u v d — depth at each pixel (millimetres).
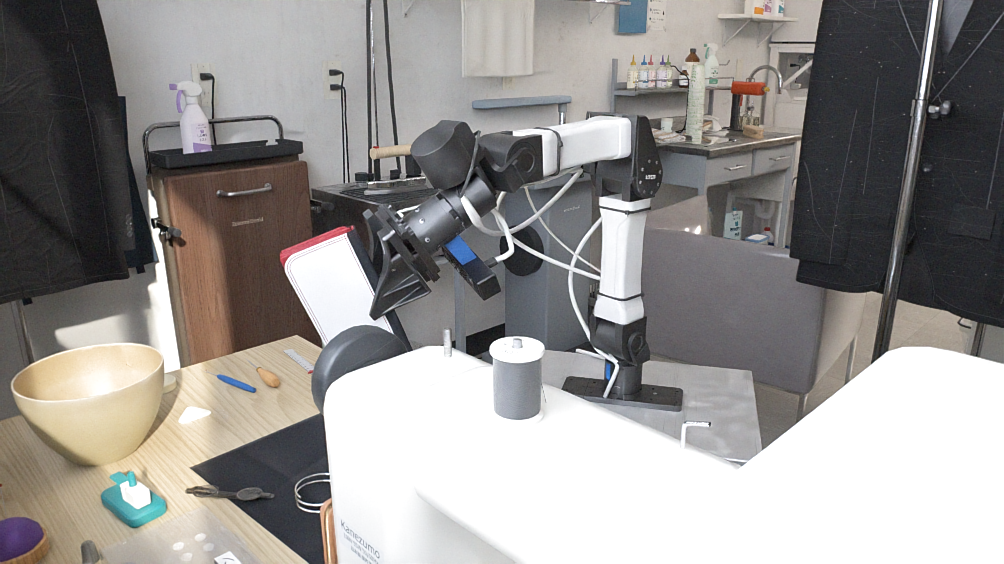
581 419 440
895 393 237
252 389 1113
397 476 484
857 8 1466
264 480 888
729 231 3899
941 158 1428
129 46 1926
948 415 222
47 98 1541
